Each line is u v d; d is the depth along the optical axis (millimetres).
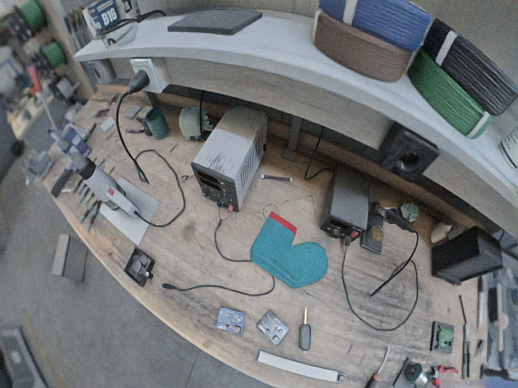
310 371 356
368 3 153
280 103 334
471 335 330
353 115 284
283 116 650
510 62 148
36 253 1220
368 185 497
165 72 366
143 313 1144
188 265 488
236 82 336
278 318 431
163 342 1064
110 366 910
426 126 192
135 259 468
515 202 147
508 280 436
